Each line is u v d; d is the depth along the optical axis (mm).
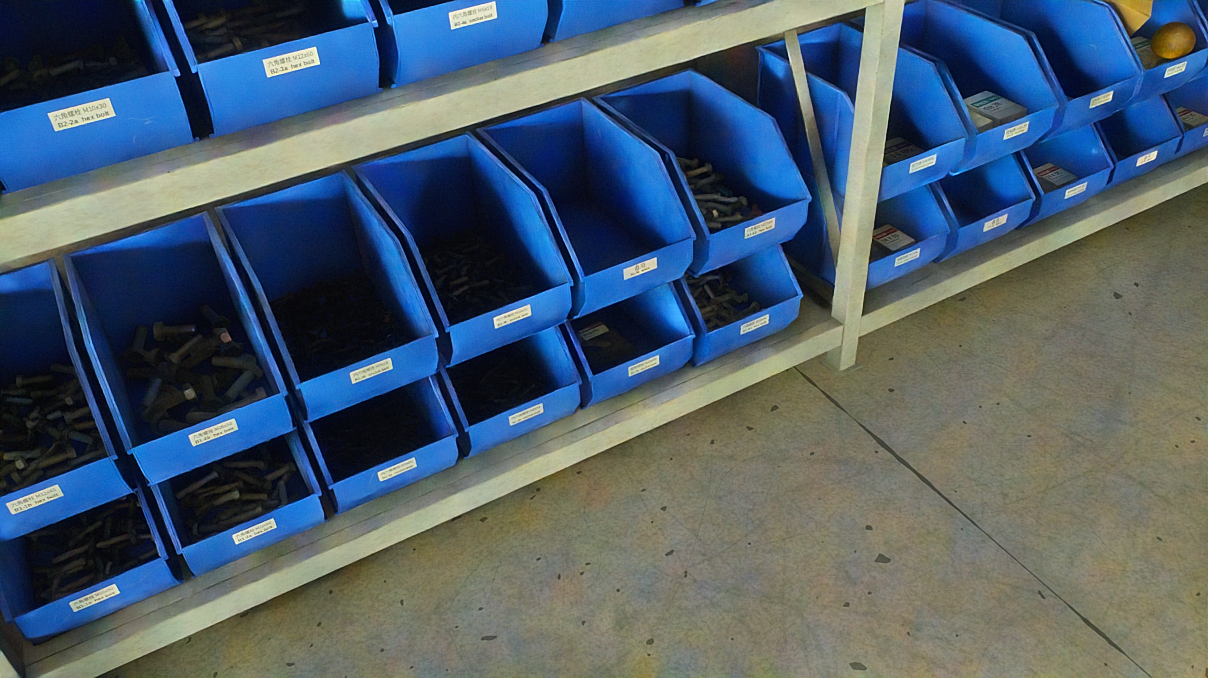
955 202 2166
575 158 1827
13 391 1479
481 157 1659
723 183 1871
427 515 1583
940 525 1636
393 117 1191
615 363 1811
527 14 1226
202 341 1487
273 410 1354
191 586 1476
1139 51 2067
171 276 1555
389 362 1414
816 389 1909
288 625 1556
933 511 1660
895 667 1440
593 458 1800
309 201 1608
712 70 1979
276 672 1492
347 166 1756
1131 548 1579
